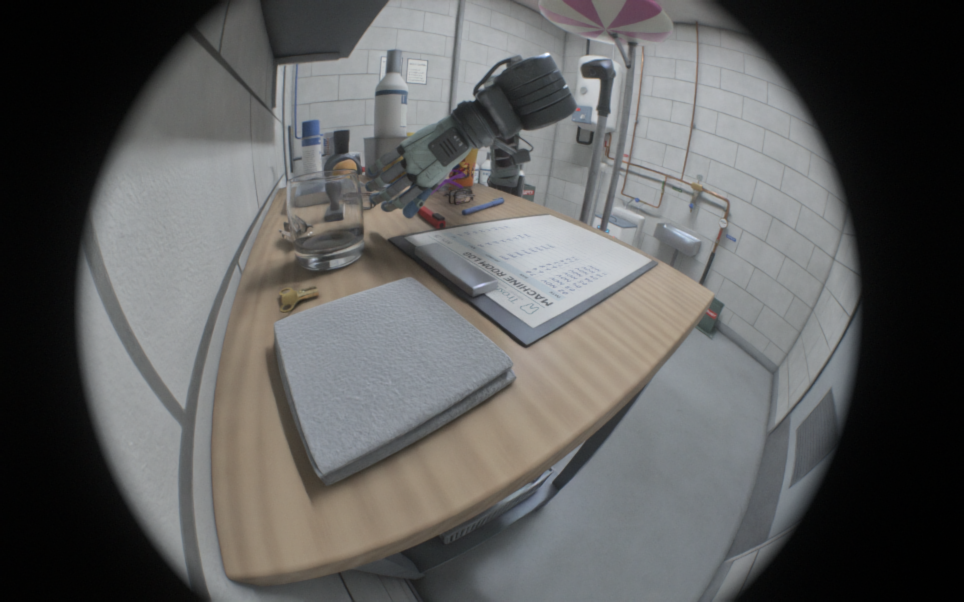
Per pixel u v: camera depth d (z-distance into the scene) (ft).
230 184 0.716
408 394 0.415
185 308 0.357
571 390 0.518
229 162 0.685
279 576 0.193
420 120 6.643
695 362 4.778
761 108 2.774
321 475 0.294
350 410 0.376
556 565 2.000
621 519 2.375
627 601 1.454
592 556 2.036
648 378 0.631
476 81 6.653
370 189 1.042
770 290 4.236
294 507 0.278
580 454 1.809
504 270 0.905
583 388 0.523
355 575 0.692
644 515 2.359
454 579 1.886
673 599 1.265
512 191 3.231
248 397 0.415
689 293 0.952
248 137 0.951
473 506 0.337
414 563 1.520
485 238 1.142
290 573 0.200
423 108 6.469
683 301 0.884
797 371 2.844
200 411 0.323
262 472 0.306
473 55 6.066
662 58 4.483
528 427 0.445
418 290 0.674
